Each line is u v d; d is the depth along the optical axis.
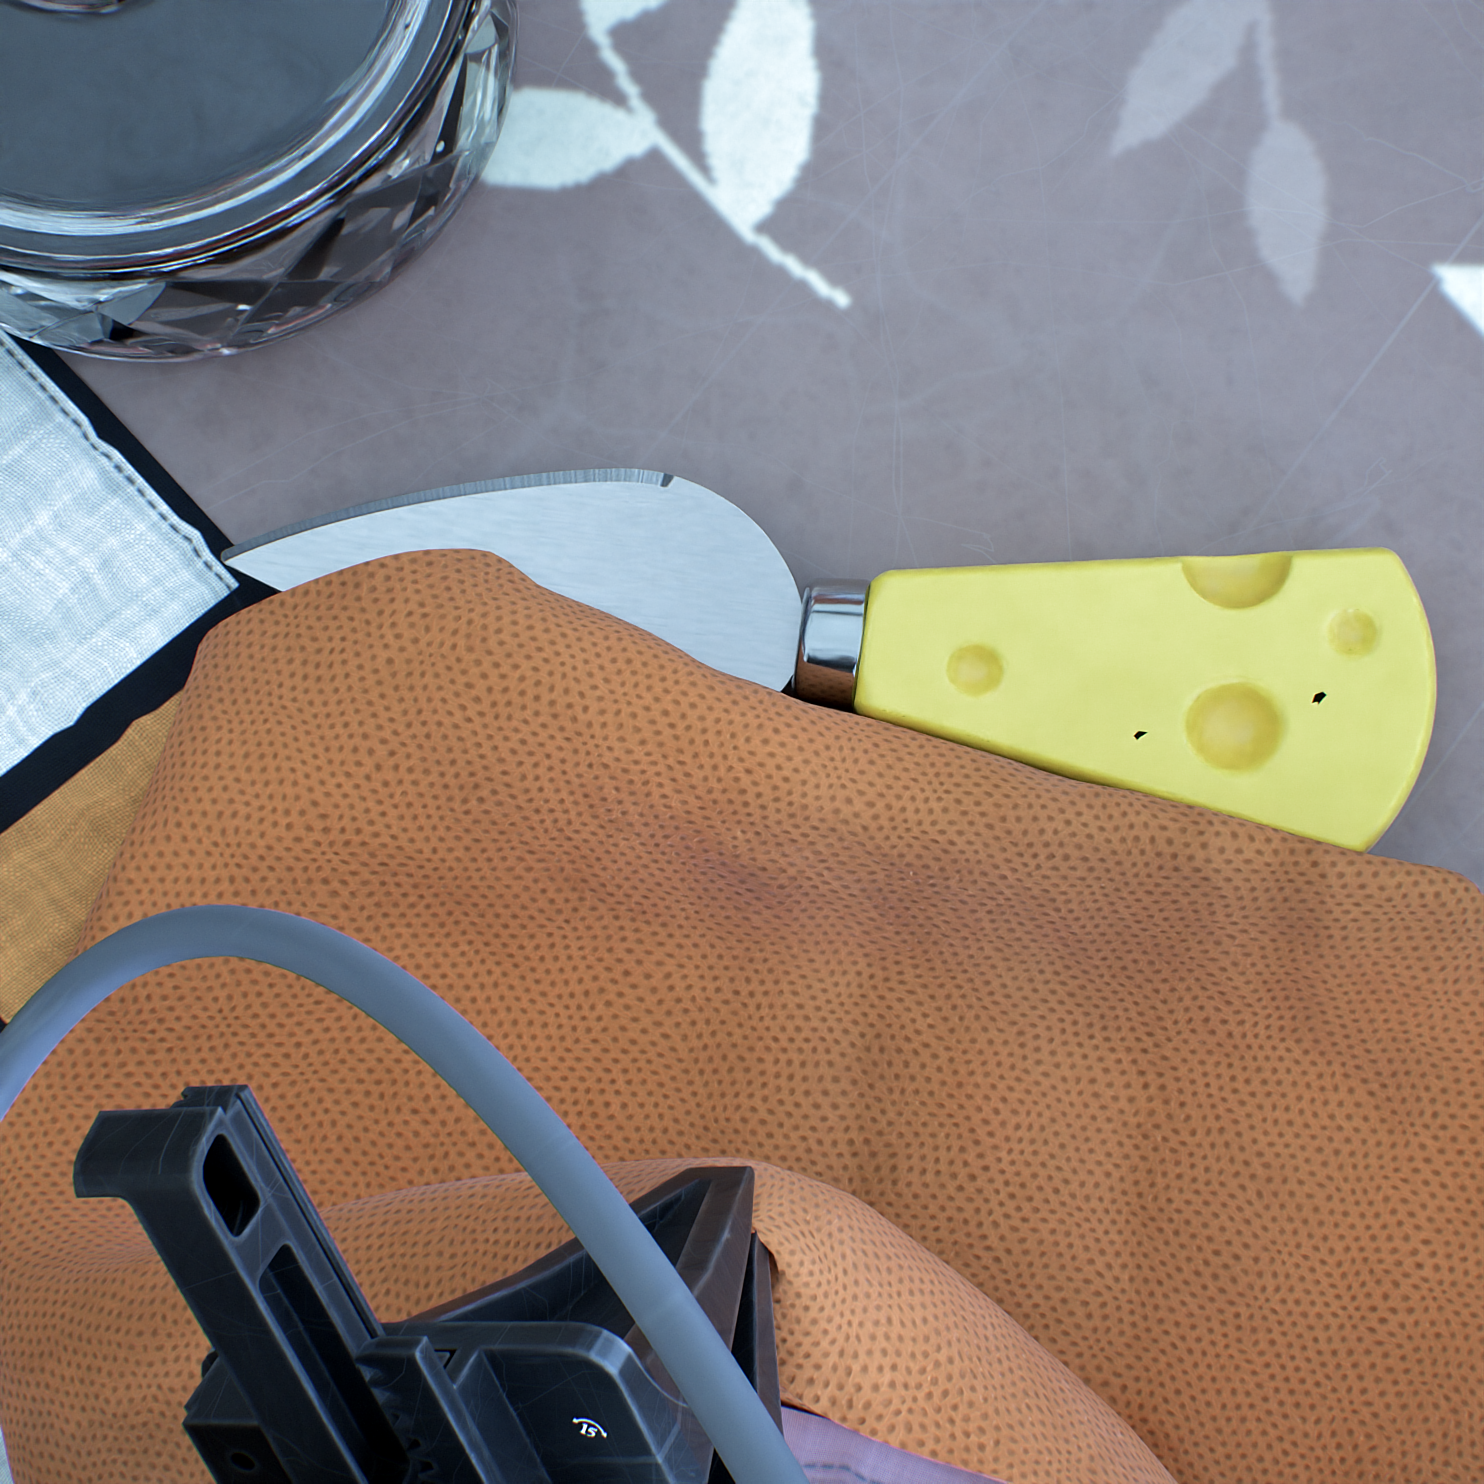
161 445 0.666
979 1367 0.560
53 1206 0.641
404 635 0.635
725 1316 0.511
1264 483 0.665
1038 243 0.669
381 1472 0.472
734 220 0.670
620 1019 0.653
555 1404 0.472
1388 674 0.638
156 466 0.665
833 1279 0.547
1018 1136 0.651
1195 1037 0.650
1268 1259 0.649
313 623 0.642
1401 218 0.668
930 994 0.652
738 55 0.673
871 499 0.665
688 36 0.673
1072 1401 0.573
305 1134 0.650
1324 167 0.669
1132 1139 0.652
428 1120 0.651
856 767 0.627
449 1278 0.577
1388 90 0.670
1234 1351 0.648
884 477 0.665
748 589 0.650
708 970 0.653
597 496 0.652
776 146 0.671
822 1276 0.545
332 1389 0.467
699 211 0.670
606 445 0.666
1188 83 0.671
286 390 0.667
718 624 0.650
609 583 0.651
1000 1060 0.652
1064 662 0.638
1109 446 0.665
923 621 0.639
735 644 0.649
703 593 0.650
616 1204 0.287
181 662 0.661
